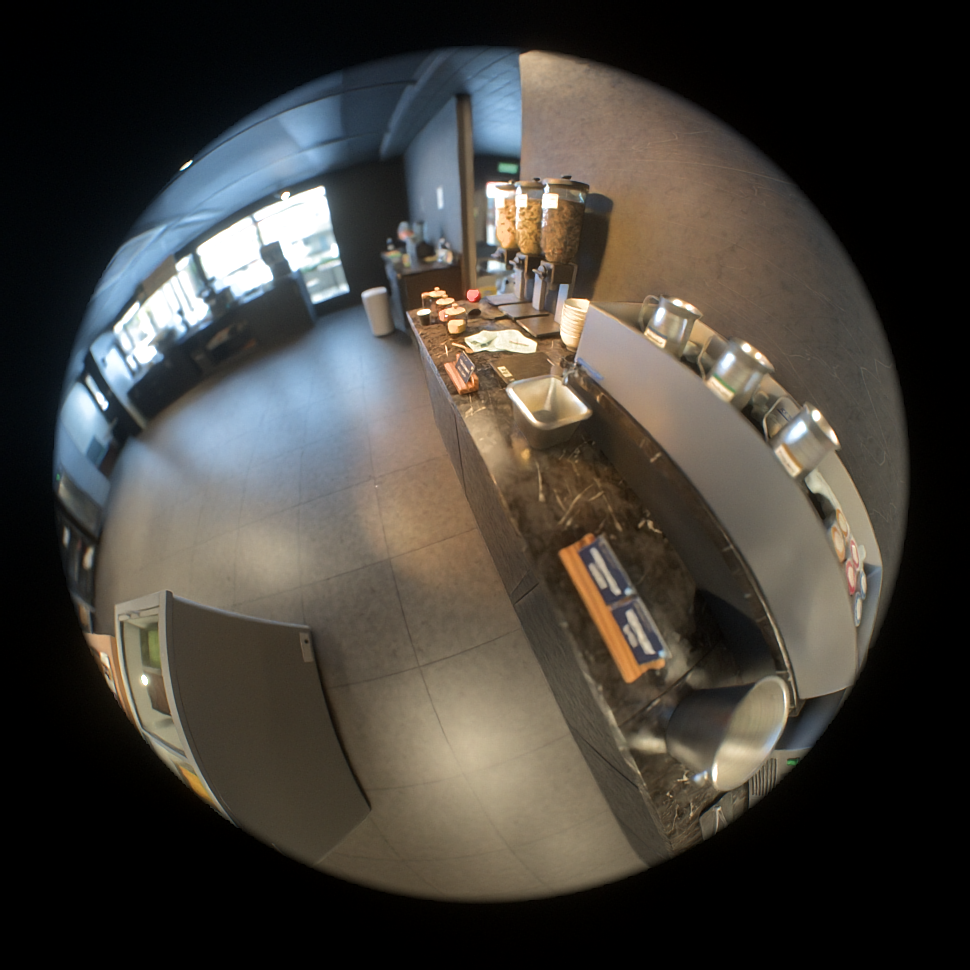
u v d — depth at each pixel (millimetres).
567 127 373
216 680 383
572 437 607
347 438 1862
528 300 1205
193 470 1739
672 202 342
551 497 511
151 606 314
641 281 596
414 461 1712
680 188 289
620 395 457
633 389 420
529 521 482
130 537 1213
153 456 1941
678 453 368
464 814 550
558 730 816
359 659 1013
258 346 3216
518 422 609
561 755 737
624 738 248
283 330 3223
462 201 1359
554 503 503
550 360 787
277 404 2212
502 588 1230
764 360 277
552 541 457
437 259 2037
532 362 777
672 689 283
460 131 834
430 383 1360
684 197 301
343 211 2508
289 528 1418
